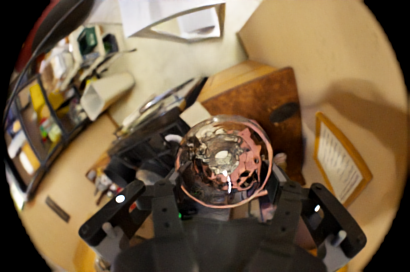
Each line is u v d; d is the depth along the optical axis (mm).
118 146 675
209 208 693
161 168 657
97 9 614
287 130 473
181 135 571
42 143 490
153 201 53
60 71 351
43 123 439
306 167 518
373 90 54
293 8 139
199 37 887
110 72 1243
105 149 1448
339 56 107
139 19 270
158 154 621
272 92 393
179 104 506
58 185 627
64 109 857
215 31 834
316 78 226
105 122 1553
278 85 374
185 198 844
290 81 355
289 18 182
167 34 559
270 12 240
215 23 788
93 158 1228
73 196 772
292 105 398
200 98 587
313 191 52
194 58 1127
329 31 93
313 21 115
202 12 669
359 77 78
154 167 638
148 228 833
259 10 291
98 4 557
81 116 911
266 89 391
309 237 328
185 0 235
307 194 57
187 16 696
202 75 1040
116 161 654
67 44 335
